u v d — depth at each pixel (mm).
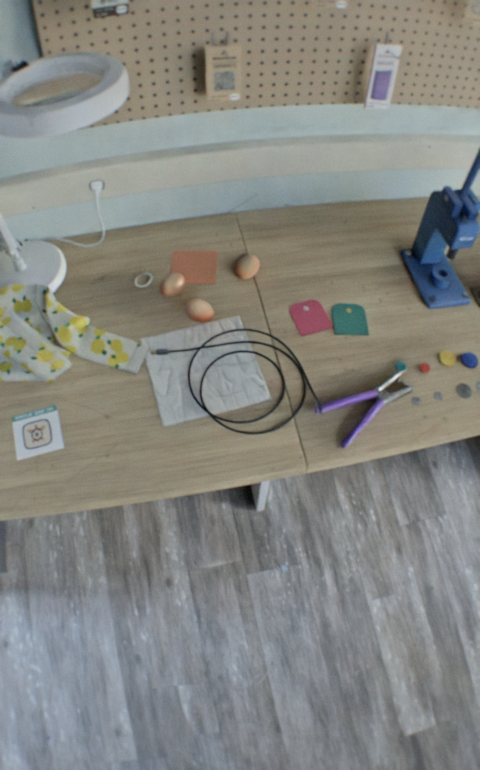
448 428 918
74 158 989
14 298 1022
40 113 462
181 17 751
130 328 1021
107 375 963
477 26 784
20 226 1104
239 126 1011
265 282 1092
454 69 916
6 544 1597
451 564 1597
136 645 1448
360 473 1775
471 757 1233
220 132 1016
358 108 1016
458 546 1631
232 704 1358
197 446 892
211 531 1658
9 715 1286
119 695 1357
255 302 1062
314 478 1764
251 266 1064
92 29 733
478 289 1094
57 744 1251
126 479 856
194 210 1189
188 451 887
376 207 1238
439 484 1753
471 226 930
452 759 1236
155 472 864
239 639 1471
